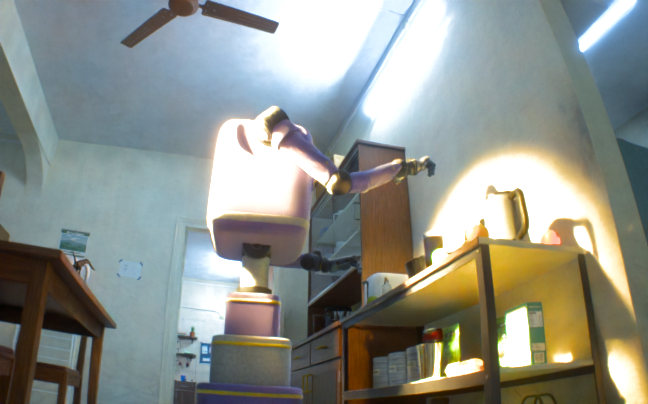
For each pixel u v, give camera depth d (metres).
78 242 4.073
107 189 4.375
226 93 3.836
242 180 1.604
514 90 1.768
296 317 4.349
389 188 2.638
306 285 4.511
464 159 2.123
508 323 1.293
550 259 1.317
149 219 4.371
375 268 2.406
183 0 2.474
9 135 4.296
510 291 1.651
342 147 4.132
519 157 1.705
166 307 4.053
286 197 1.596
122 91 3.774
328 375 2.289
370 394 1.721
